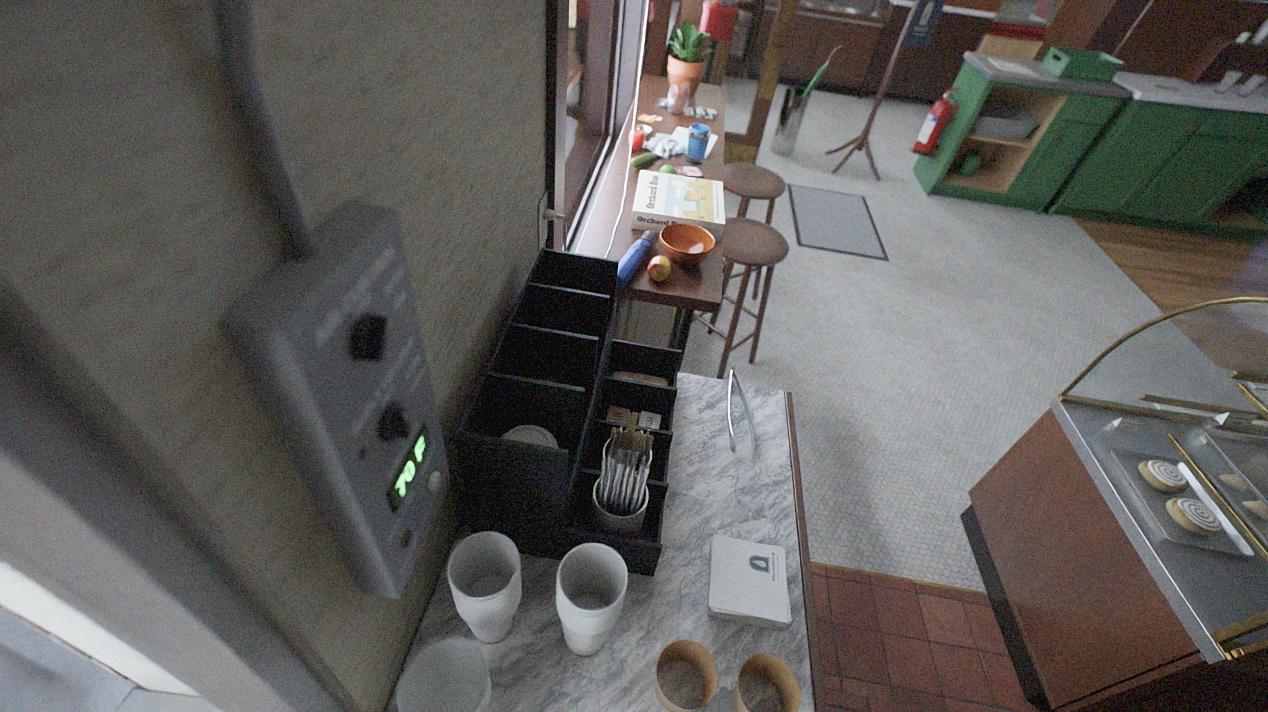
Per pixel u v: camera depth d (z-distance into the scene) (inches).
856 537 80.80
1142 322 131.44
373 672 27.21
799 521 40.56
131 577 14.09
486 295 35.15
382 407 19.32
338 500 18.74
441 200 25.65
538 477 30.09
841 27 217.23
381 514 20.73
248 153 13.66
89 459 11.94
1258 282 151.55
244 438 15.24
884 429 97.01
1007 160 169.04
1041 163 157.65
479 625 28.91
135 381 11.74
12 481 11.13
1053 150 155.31
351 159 17.97
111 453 12.39
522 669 31.51
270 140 13.28
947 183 166.11
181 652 18.22
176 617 15.87
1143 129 149.42
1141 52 155.02
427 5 21.23
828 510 83.63
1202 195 159.06
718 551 36.78
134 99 10.77
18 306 10.00
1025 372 112.98
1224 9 147.57
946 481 90.19
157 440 12.52
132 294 11.34
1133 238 164.00
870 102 231.91
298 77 14.95
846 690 65.76
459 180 27.39
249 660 18.59
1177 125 148.03
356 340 16.42
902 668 68.33
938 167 165.44
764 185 101.58
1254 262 160.02
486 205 32.13
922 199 167.93
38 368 10.70
